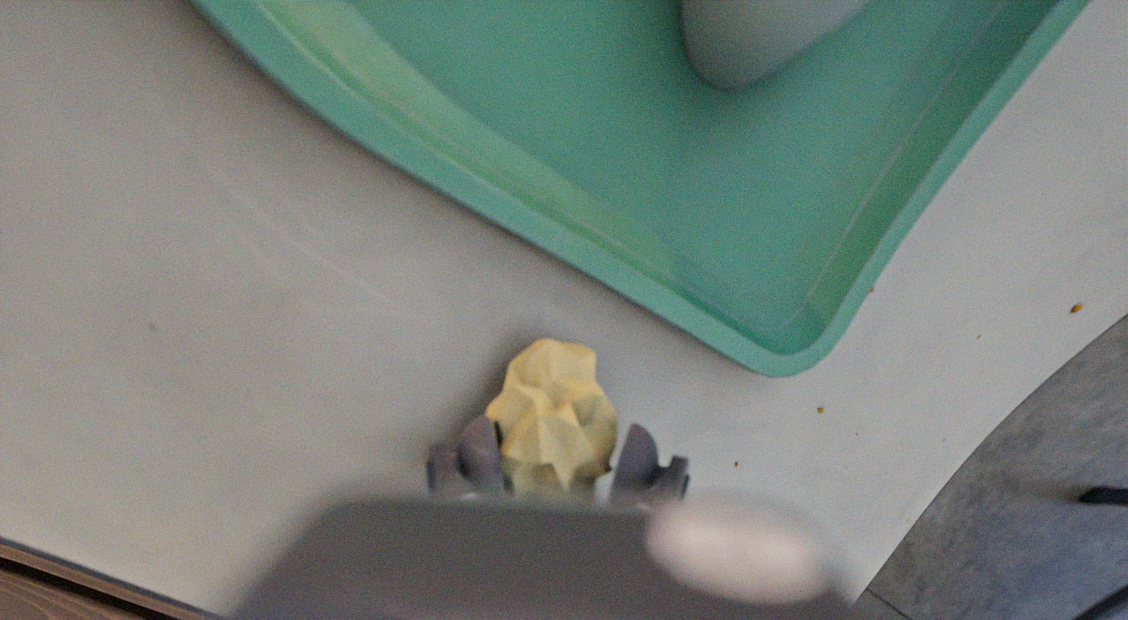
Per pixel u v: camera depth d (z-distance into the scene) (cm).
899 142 22.7
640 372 24.9
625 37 19.8
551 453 21.3
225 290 20.4
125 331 20.3
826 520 30.4
